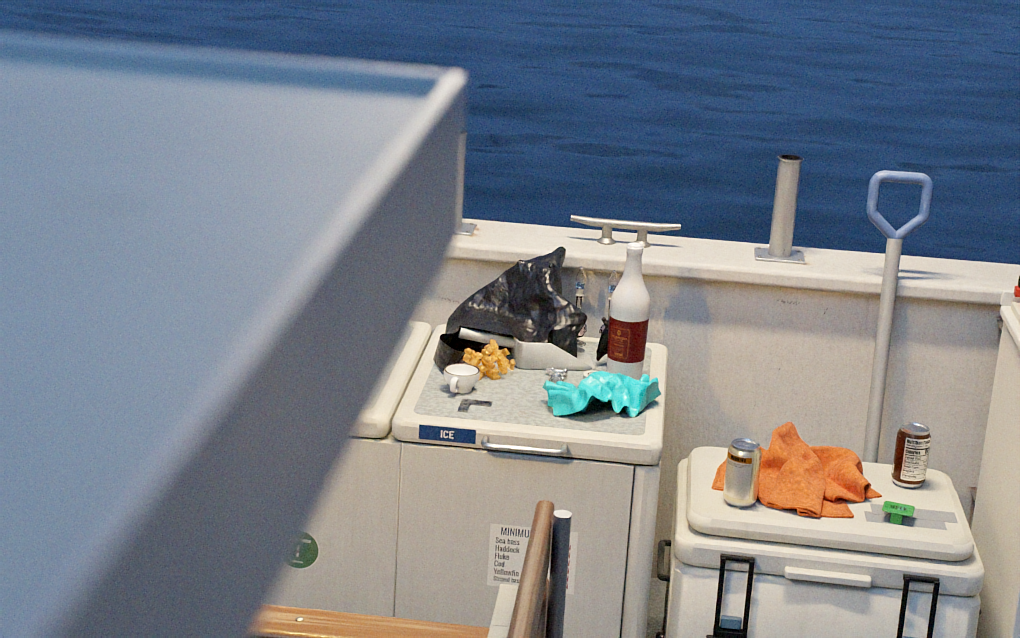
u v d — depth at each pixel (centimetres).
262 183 29.2
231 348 20.2
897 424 381.7
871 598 323.6
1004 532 333.3
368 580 331.4
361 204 26.7
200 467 18.0
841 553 323.5
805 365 379.8
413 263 32.2
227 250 25.3
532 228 392.0
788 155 375.6
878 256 385.8
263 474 21.0
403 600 331.9
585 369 349.8
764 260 376.9
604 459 317.6
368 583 331.6
